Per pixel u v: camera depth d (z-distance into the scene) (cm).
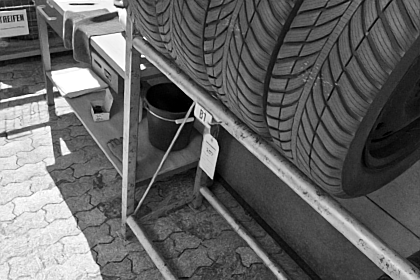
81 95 230.4
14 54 280.7
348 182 72.8
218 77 83.6
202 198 205.5
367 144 69.3
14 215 189.0
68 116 255.1
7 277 164.3
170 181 221.5
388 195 142.6
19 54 282.8
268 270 184.5
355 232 73.3
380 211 147.2
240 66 74.7
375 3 54.5
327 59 59.2
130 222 174.5
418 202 133.9
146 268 176.5
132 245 184.9
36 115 251.1
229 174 221.1
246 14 70.8
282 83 67.0
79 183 210.9
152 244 166.5
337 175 68.8
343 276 171.4
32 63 300.0
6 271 166.2
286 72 65.5
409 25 52.5
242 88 77.4
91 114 217.4
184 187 219.3
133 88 137.0
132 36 124.0
